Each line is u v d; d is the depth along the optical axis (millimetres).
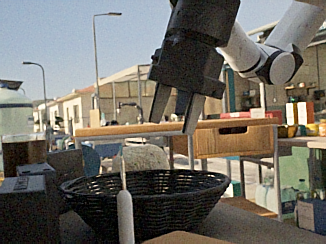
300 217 2375
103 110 18540
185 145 2143
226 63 10435
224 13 540
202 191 490
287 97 9051
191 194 480
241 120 2032
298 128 2493
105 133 1904
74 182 635
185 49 557
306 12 914
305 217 2339
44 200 306
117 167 743
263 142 2050
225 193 3159
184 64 556
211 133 1999
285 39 916
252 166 7276
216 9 534
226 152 2014
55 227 426
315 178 2517
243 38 836
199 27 534
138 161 729
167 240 405
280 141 2314
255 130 2043
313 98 9348
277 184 2067
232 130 2511
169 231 514
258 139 2045
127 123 18412
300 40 917
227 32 549
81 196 488
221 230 542
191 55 551
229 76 5445
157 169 707
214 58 545
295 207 2506
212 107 5849
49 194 425
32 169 452
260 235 510
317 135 2529
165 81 566
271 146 2061
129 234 342
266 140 2054
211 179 635
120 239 343
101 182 673
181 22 545
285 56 875
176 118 14445
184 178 681
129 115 19030
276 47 925
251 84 14287
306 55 9287
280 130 2458
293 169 3827
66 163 713
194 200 485
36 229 304
